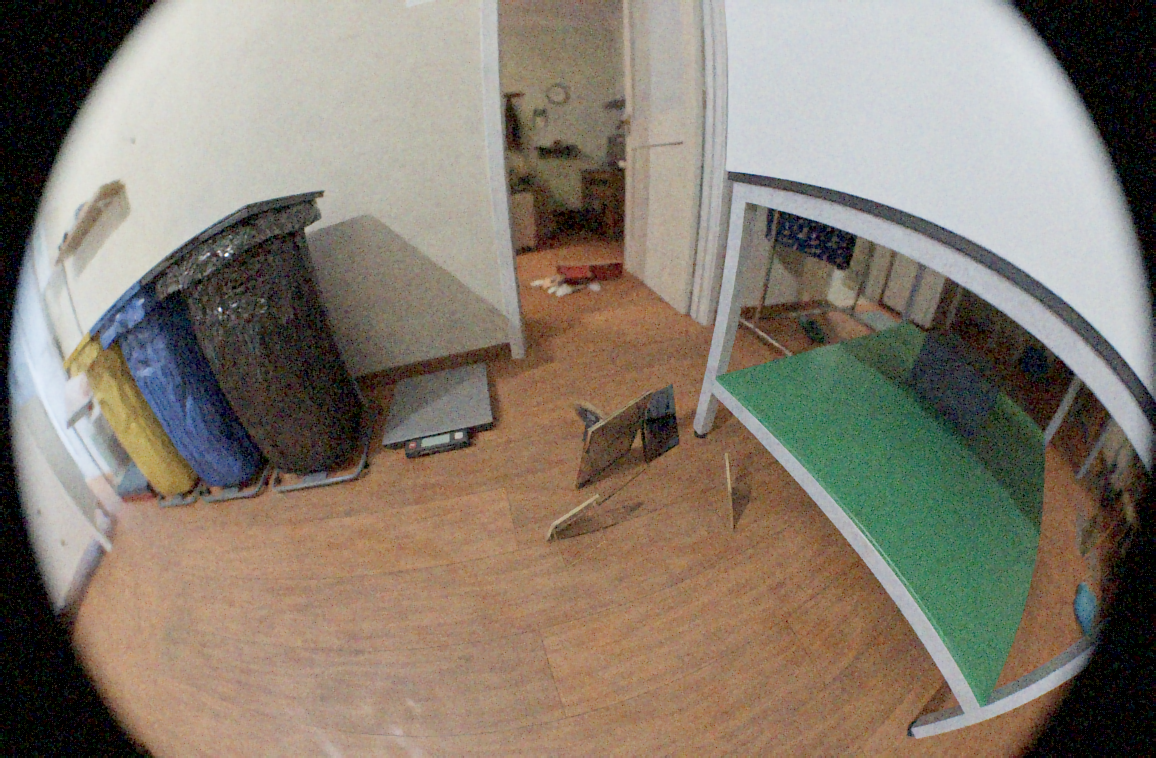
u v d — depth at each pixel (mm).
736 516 724
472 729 356
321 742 239
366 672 407
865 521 427
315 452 744
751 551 642
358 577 583
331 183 735
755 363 1273
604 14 2123
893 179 247
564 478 849
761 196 504
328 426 744
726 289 685
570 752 332
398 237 931
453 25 557
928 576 300
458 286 1104
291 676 336
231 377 526
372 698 364
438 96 704
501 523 738
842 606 482
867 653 372
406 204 879
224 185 528
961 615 209
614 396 1122
